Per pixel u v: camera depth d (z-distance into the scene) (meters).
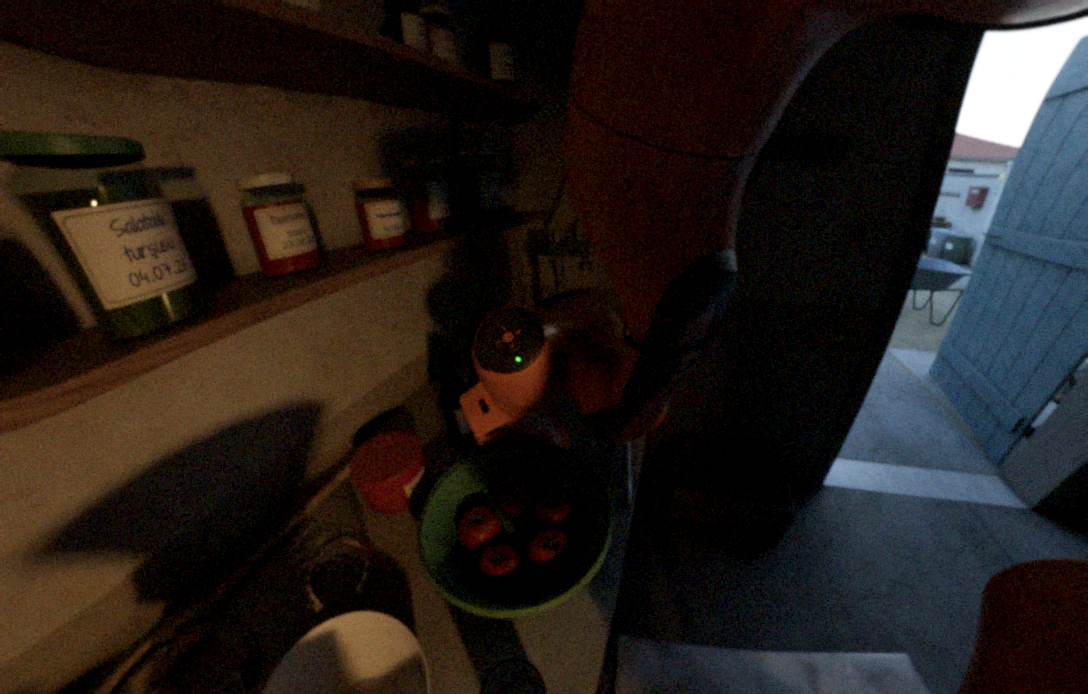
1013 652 0.103
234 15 0.255
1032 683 0.095
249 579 0.440
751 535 1.232
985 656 0.113
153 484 0.373
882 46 0.736
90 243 0.204
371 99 0.646
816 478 1.398
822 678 0.303
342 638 0.350
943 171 0.798
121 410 0.338
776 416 1.349
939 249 5.072
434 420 0.807
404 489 0.559
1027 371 1.207
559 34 1.018
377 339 0.774
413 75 0.540
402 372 0.864
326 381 0.653
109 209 0.208
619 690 0.327
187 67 0.326
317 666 0.324
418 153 0.821
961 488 1.236
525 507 0.542
